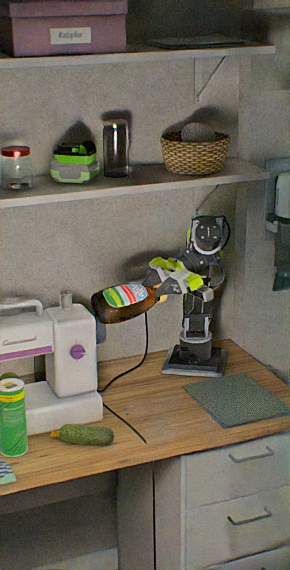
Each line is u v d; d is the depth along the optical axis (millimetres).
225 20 2497
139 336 2718
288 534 2501
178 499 2333
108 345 2687
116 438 2255
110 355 2701
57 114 2399
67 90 2389
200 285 2025
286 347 2858
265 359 2841
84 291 2599
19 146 2288
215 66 2529
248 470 2372
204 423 2323
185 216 2646
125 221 2577
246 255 2688
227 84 2561
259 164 2604
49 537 2829
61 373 2276
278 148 2611
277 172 2625
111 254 2593
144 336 2725
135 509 2689
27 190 2275
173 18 2437
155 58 2222
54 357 2267
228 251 2742
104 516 2884
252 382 2532
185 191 2619
